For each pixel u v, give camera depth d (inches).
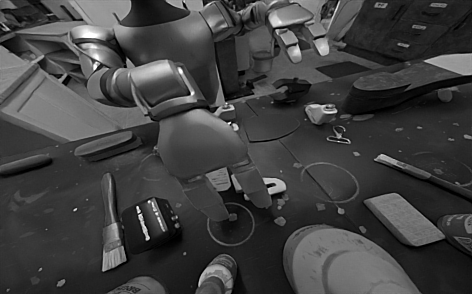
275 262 7.95
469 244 6.97
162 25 12.10
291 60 12.16
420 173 9.73
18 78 30.89
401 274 4.93
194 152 5.65
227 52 57.58
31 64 36.05
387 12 69.65
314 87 18.17
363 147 12.02
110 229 9.38
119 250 8.66
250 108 16.93
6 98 26.89
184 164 5.69
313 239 6.82
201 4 36.52
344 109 14.64
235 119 15.77
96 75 8.92
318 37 11.78
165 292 7.42
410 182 9.92
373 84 11.90
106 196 10.95
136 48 12.54
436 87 12.18
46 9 96.83
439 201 9.04
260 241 8.62
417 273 7.18
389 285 4.31
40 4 94.59
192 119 5.58
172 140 5.60
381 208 8.44
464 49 55.57
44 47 86.38
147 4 11.46
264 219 9.34
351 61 88.22
